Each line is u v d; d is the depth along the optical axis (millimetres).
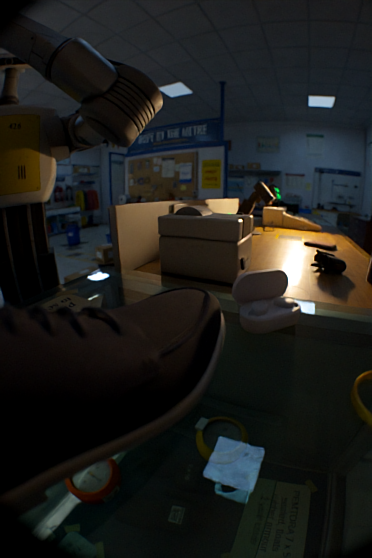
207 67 2880
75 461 73
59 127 454
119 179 4656
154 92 259
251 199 944
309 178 5616
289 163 5700
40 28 148
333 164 5242
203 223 398
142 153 4431
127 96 238
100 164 8178
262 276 254
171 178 4340
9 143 387
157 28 1830
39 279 676
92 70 200
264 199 908
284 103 4151
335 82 2832
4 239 572
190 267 434
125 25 1681
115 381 91
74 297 289
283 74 2919
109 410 84
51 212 6113
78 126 403
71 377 76
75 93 219
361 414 116
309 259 610
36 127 424
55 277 717
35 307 102
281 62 2560
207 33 1990
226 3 1430
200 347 155
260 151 5890
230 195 6625
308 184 5675
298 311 228
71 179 7050
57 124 450
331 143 5084
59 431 63
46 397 64
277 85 3355
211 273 421
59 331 90
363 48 1736
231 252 393
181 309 180
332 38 1740
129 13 1481
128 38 1951
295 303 246
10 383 56
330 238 972
